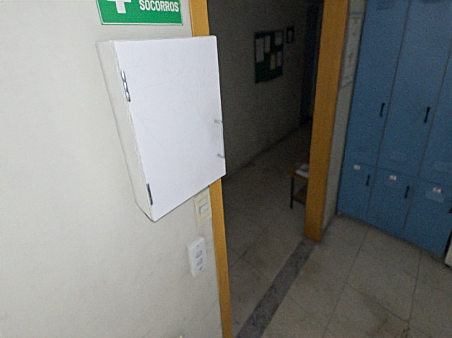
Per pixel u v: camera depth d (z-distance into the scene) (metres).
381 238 2.290
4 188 0.452
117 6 0.533
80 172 0.545
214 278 1.049
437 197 1.863
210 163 0.693
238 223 2.638
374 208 2.255
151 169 0.542
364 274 1.973
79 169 0.542
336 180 2.361
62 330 0.589
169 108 0.546
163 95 0.527
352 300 1.795
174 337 0.920
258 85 3.703
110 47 0.450
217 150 0.705
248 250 2.286
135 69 0.469
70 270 0.574
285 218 2.642
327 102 1.823
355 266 2.044
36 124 0.469
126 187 0.636
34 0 0.431
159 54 0.501
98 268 0.626
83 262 0.593
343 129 2.165
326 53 1.729
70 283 0.580
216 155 0.706
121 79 0.460
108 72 0.503
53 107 0.484
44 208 0.508
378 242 2.251
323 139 1.935
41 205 0.503
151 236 0.733
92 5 0.499
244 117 3.592
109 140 0.578
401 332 1.585
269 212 2.757
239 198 3.061
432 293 1.789
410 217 2.050
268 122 4.171
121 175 0.618
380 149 2.082
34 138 0.471
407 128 1.883
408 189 2.000
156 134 0.534
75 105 0.511
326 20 1.669
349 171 2.329
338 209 2.542
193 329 1.006
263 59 3.644
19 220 0.480
